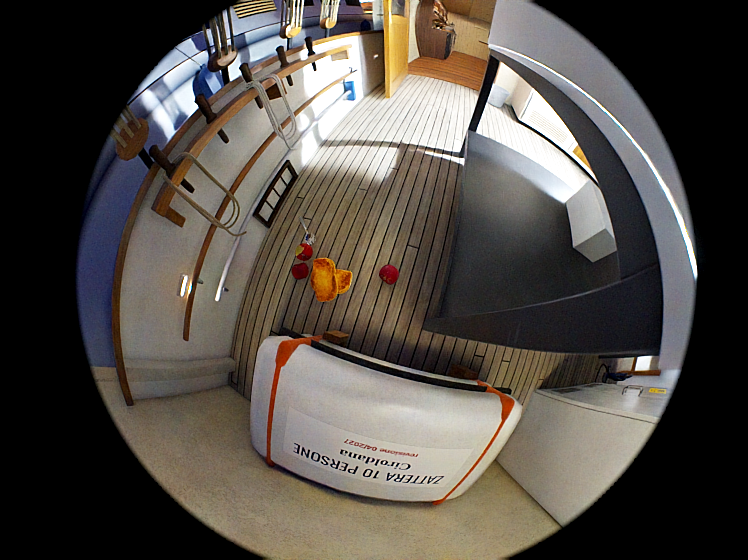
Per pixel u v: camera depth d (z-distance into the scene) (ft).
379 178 3.177
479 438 1.134
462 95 4.145
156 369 0.631
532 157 3.450
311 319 2.666
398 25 1.402
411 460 1.107
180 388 1.076
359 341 2.594
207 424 1.004
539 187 2.298
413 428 1.202
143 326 0.612
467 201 2.197
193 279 1.484
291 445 1.128
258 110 1.504
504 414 1.182
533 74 0.300
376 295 2.733
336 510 0.661
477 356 2.504
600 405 0.608
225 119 0.888
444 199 3.067
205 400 1.446
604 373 1.978
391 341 2.589
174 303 1.251
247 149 1.788
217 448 0.730
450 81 4.521
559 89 0.188
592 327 0.229
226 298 2.343
